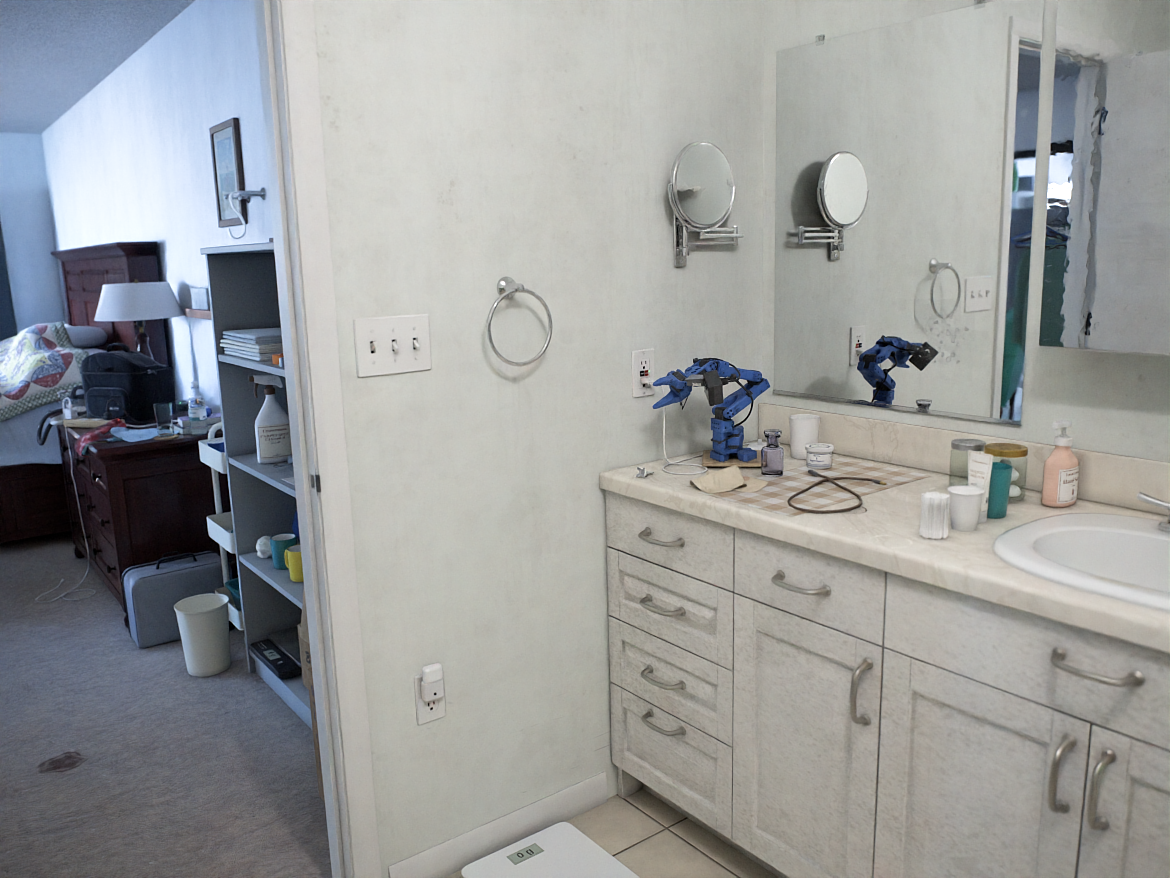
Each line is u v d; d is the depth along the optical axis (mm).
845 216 2214
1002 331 1942
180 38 4011
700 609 2010
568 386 2118
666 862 2115
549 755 2235
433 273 1875
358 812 1924
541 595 2154
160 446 3495
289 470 2786
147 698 2987
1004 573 1448
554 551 2159
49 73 5070
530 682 2169
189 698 2981
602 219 2111
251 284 2976
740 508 1858
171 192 4449
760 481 2025
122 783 2493
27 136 7252
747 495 1951
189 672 3150
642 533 2083
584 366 2138
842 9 2146
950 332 2038
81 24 4076
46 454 4589
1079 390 1837
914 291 2095
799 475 2108
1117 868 1345
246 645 3136
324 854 2176
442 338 1907
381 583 1899
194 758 2615
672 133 2201
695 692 2055
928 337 2083
